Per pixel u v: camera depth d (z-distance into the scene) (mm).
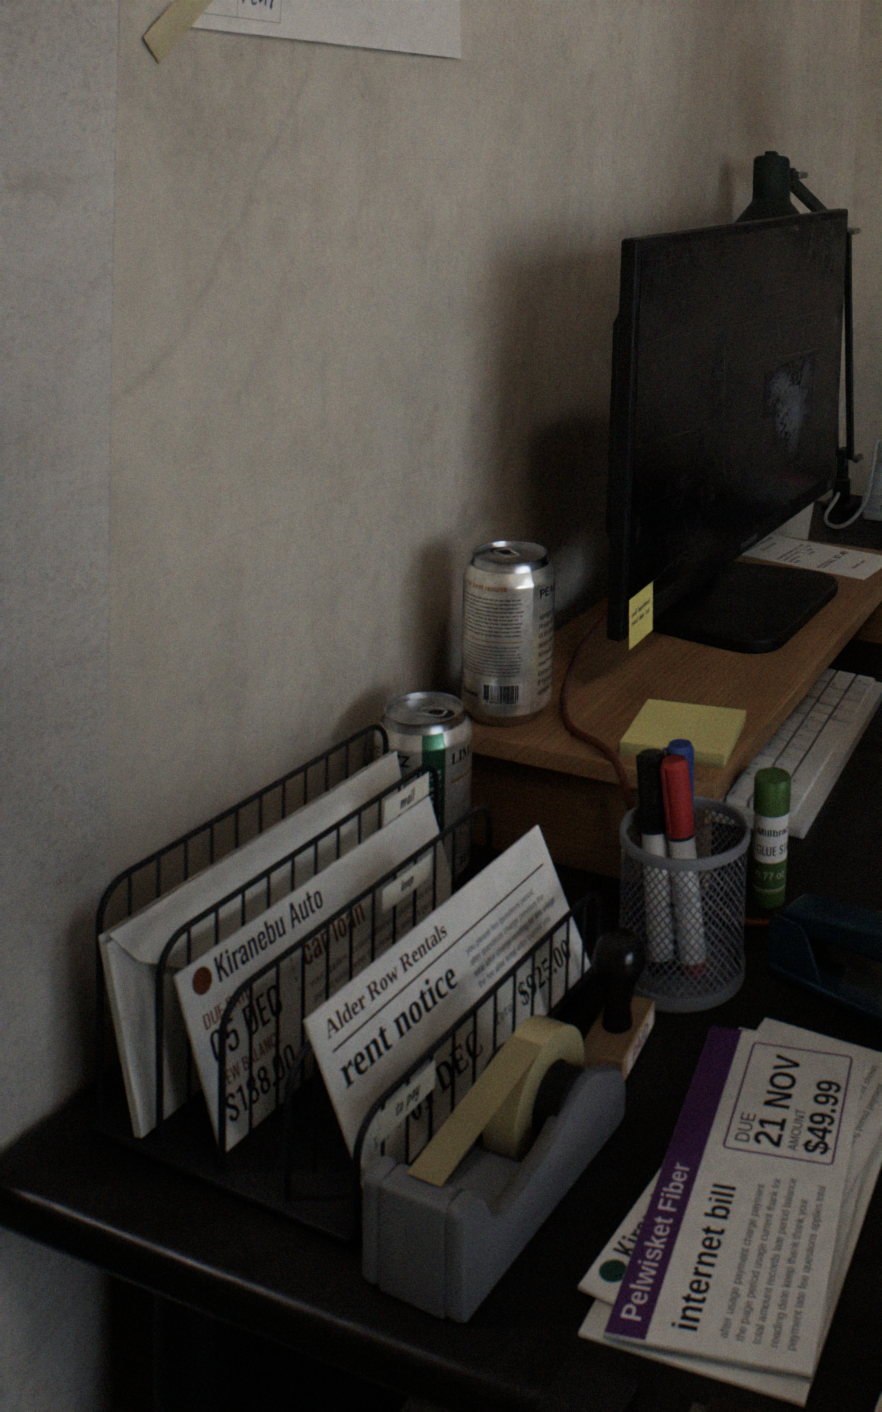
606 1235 644
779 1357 571
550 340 1239
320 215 919
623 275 1017
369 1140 660
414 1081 668
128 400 763
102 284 726
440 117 1052
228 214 834
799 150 1896
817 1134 707
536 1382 563
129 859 775
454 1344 579
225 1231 633
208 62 811
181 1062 709
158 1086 675
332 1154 678
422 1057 677
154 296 779
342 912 741
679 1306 595
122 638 765
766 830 931
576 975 832
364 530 982
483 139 1113
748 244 1217
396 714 941
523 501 1204
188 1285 612
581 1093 677
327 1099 717
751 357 1239
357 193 957
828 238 1422
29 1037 695
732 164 1653
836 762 1136
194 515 817
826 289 1426
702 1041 791
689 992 832
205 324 819
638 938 774
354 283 959
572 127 1259
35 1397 703
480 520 1136
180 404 802
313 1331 590
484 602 984
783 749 1143
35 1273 701
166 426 792
